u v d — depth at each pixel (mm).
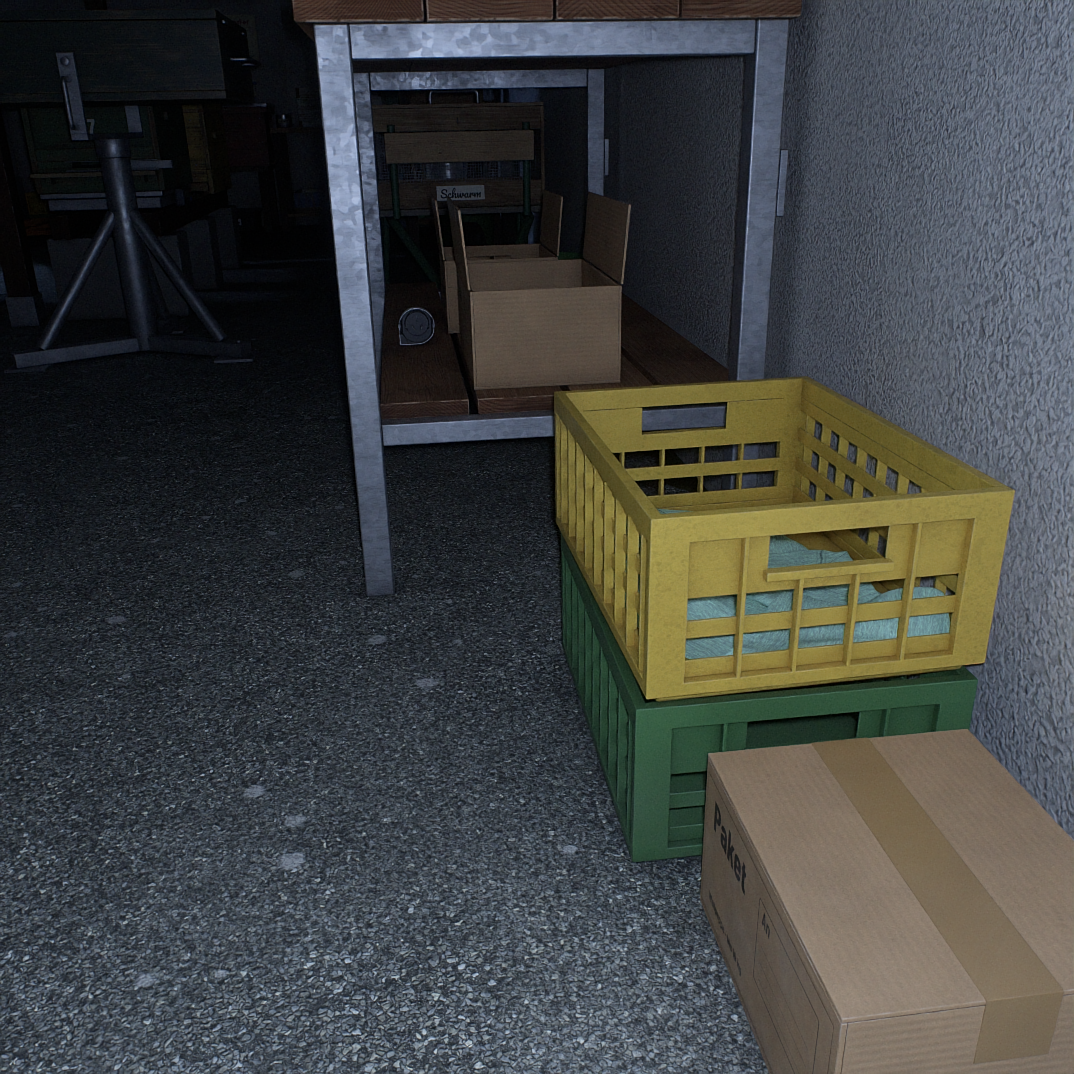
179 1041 734
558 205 1750
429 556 1549
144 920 847
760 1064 706
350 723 1120
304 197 6393
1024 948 605
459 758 1054
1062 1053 596
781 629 895
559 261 1645
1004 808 727
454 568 1506
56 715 1148
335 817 969
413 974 788
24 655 1282
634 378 1450
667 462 1946
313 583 1466
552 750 1064
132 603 1417
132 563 1548
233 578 1489
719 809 775
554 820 958
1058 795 838
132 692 1192
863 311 1133
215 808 985
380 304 2379
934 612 837
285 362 2852
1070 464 793
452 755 1060
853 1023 563
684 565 772
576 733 1093
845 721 1077
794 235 1316
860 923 627
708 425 1392
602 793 995
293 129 6219
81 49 2463
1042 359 819
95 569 1530
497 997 765
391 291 2258
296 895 871
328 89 1166
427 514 1717
